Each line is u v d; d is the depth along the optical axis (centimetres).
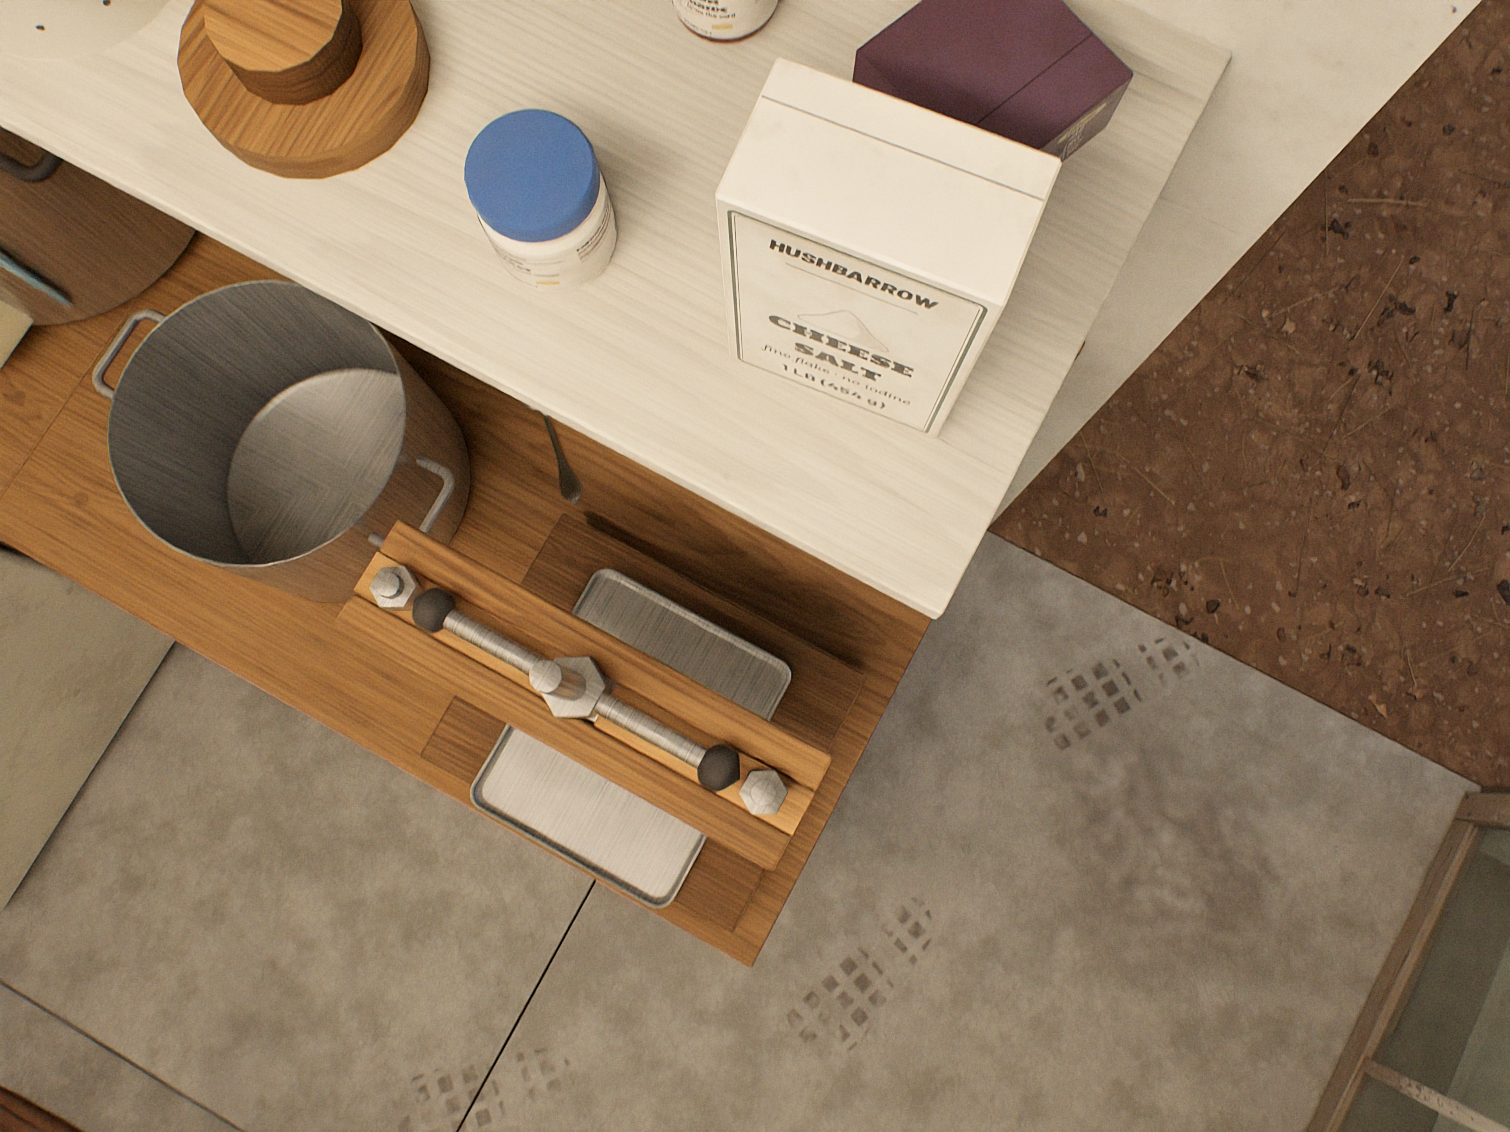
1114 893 180.0
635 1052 176.1
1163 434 194.2
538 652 60.4
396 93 54.7
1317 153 60.8
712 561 99.4
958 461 53.3
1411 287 198.8
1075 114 51.7
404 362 87.2
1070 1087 174.7
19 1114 174.4
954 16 52.7
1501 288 198.6
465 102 57.1
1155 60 57.2
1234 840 181.3
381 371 102.1
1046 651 187.2
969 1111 174.1
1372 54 53.3
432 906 180.5
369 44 55.3
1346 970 177.5
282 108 54.6
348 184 56.3
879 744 184.6
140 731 186.0
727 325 50.3
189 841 182.7
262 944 179.6
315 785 184.2
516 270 53.1
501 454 101.3
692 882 89.0
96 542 100.2
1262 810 182.2
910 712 185.6
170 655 188.3
